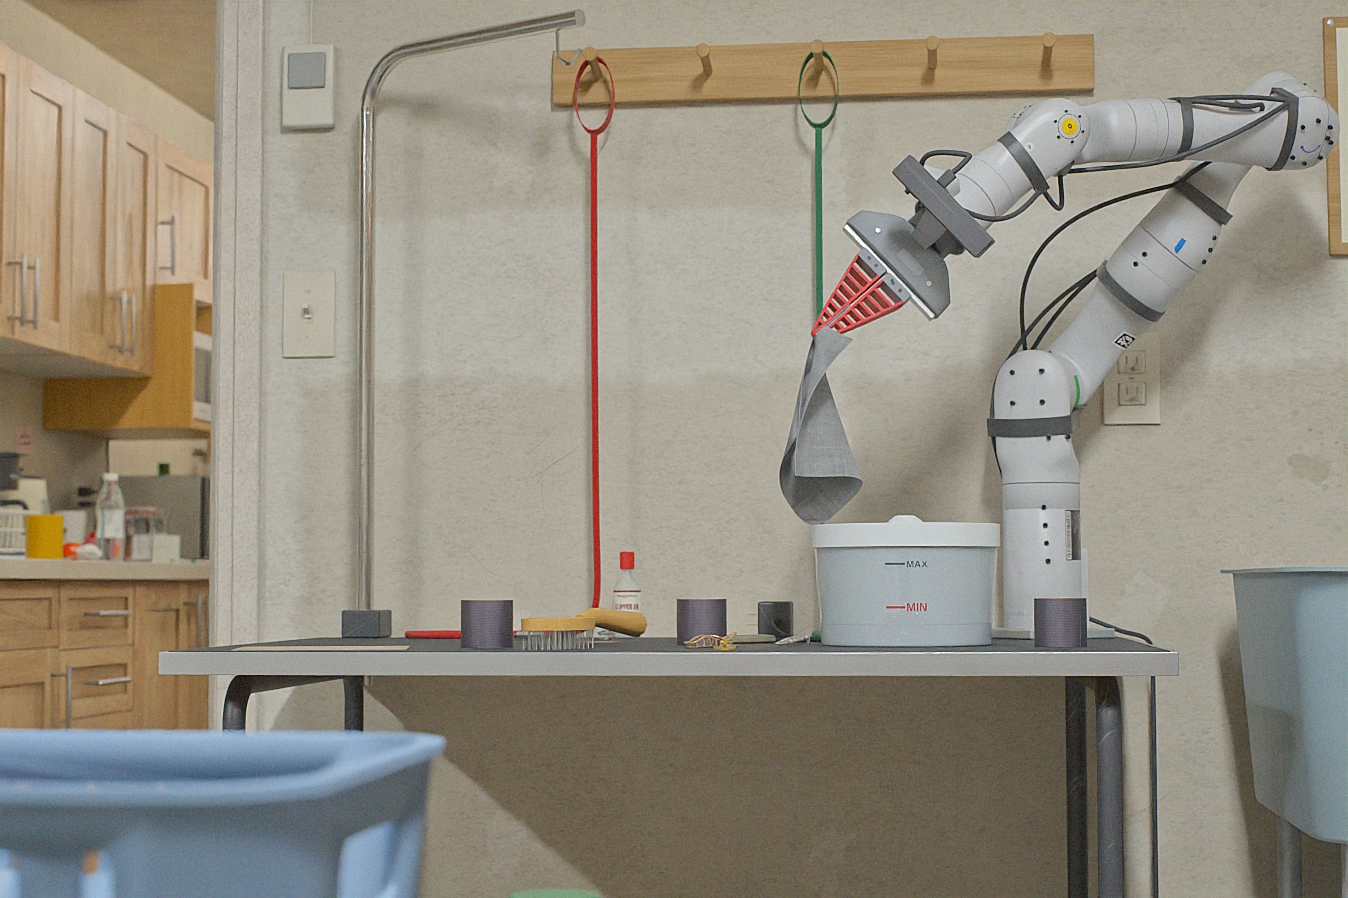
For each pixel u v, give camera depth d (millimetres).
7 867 892
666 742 2764
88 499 6365
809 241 2782
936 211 2226
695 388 2787
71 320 5421
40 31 6044
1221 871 2675
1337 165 2699
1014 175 2344
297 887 679
